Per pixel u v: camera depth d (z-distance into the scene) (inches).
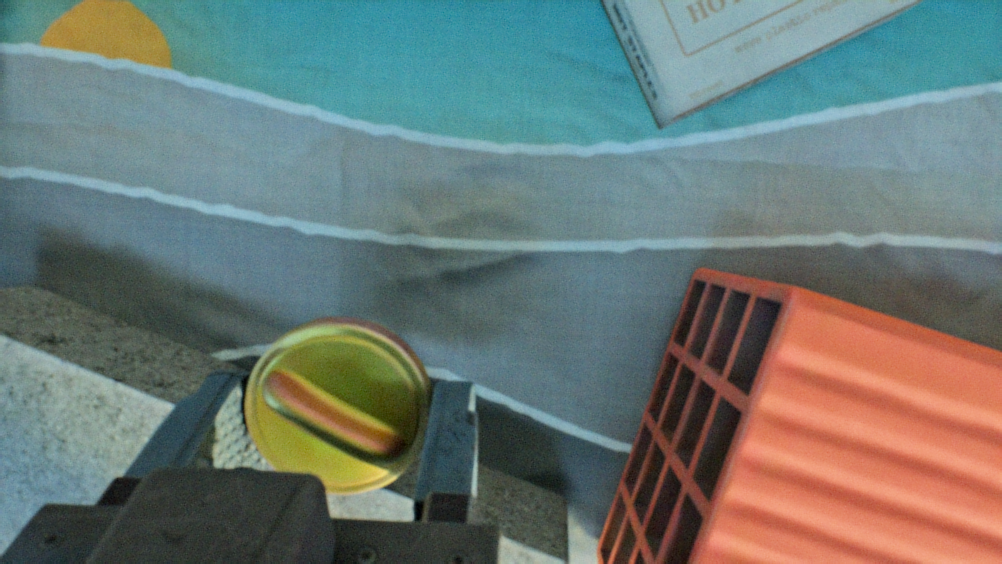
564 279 10.11
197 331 10.47
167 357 9.72
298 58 10.03
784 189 9.83
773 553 6.36
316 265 10.28
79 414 8.38
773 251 9.91
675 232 9.97
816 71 9.67
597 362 10.19
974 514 6.23
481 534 4.83
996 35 9.51
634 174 9.92
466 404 6.52
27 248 10.50
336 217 10.21
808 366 6.22
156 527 3.81
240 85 10.11
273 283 10.35
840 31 8.46
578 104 9.89
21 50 10.24
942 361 6.12
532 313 10.18
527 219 10.06
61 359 8.35
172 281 10.43
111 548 3.67
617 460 10.30
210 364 10.10
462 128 9.99
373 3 9.90
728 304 7.99
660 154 9.88
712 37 8.54
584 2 9.75
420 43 9.92
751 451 6.30
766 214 9.88
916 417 6.19
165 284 10.44
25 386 8.39
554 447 10.34
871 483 6.26
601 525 10.40
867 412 6.20
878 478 6.24
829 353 6.17
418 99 9.99
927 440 6.19
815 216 9.85
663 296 10.06
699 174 9.88
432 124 10.01
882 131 9.70
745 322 7.14
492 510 8.87
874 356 6.15
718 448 7.23
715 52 8.56
